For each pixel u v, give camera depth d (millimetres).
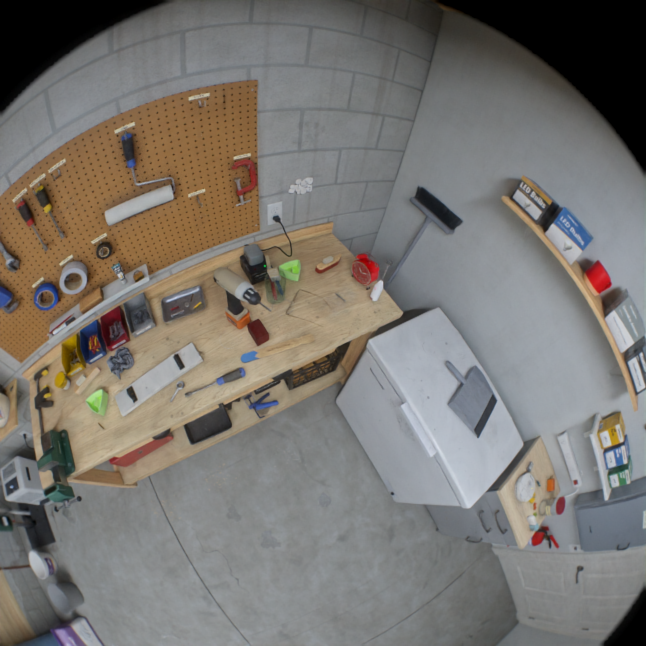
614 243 268
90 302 753
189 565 1375
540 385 868
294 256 1176
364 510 1609
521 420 1040
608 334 366
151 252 837
